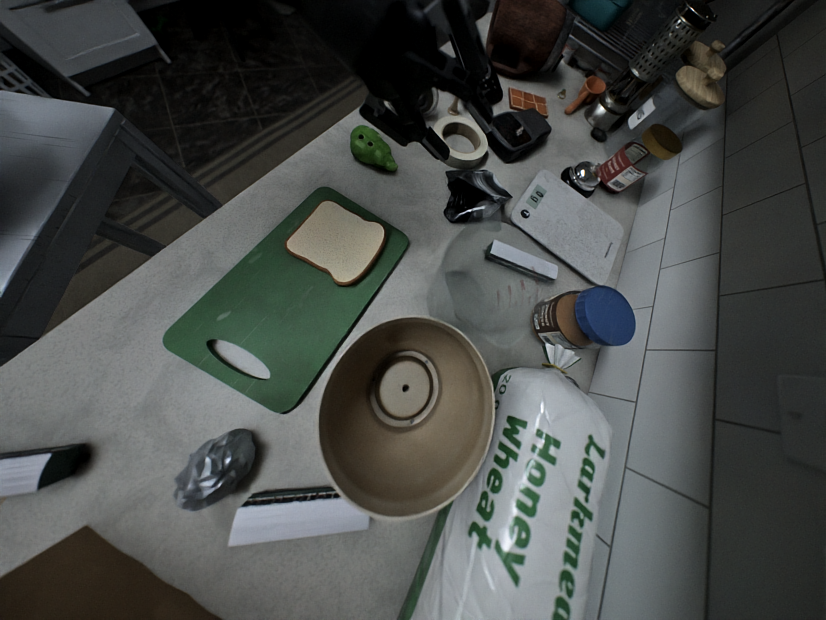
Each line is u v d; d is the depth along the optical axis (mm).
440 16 173
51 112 330
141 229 1075
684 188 443
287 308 295
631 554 218
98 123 340
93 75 1237
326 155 394
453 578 187
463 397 272
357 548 245
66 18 1050
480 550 186
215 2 1306
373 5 158
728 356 242
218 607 211
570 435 212
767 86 415
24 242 276
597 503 203
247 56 1550
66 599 169
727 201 349
